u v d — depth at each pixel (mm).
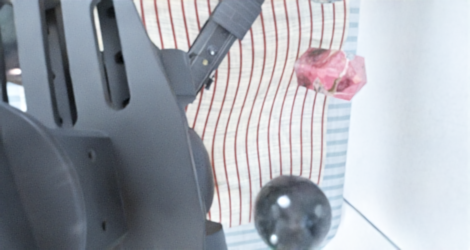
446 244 411
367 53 556
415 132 460
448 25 384
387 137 522
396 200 510
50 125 84
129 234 80
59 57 100
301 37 319
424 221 451
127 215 81
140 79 82
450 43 385
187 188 80
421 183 454
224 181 345
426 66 428
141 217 80
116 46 99
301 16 313
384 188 539
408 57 461
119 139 82
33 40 85
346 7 320
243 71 316
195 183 80
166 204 80
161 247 80
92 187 68
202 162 301
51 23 101
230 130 330
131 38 83
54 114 84
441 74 404
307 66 295
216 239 120
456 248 396
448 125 400
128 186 81
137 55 83
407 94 470
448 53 389
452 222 400
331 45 328
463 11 361
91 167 70
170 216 80
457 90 381
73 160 63
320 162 365
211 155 333
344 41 330
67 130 66
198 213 79
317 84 286
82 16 85
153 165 81
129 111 82
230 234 367
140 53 83
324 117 350
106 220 71
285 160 355
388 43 501
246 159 344
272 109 334
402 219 498
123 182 81
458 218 391
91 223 65
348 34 330
